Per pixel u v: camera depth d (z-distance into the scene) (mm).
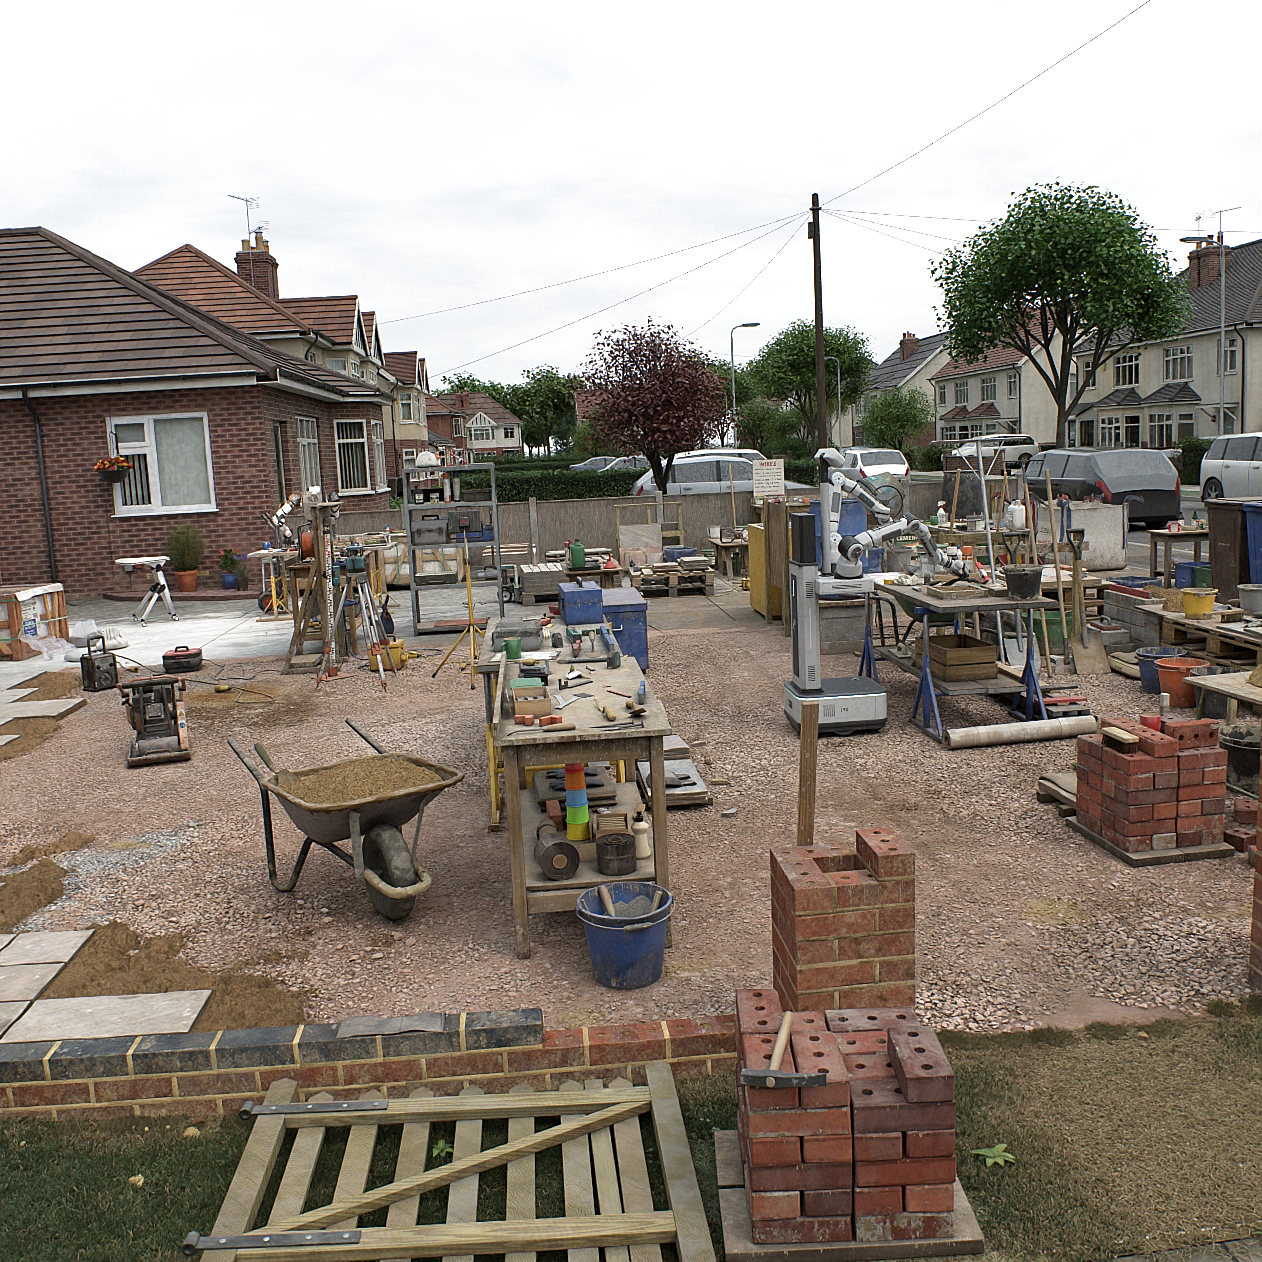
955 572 6988
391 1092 3152
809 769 3282
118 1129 3022
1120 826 4673
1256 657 7359
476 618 11999
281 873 5008
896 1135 2402
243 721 8059
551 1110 2963
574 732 3936
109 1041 3142
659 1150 2799
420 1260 2491
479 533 11542
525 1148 2787
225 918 4516
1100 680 8013
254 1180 2640
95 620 14161
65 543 16522
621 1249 2449
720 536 15303
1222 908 4137
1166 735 4666
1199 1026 3311
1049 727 6507
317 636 10564
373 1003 3760
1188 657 7837
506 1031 3154
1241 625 7234
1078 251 33101
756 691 8255
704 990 3747
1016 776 5912
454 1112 2941
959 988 3666
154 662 10772
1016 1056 3224
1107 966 3743
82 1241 2573
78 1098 3076
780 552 10691
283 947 4225
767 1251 2436
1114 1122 2879
